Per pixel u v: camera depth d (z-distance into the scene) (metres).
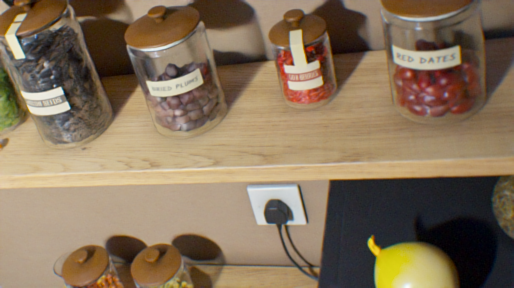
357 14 0.921
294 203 1.140
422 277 0.723
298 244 1.209
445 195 0.912
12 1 1.059
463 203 0.892
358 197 0.954
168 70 0.908
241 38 0.994
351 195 0.962
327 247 0.898
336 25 0.939
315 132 0.830
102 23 1.048
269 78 0.956
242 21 0.977
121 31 1.047
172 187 1.214
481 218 0.864
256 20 0.970
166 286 1.216
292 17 0.829
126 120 0.974
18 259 1.475
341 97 0.872
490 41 0.877
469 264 0.814
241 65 1.005
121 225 1.313
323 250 0.896
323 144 0.808
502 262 0.803
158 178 0.867
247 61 1.014
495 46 0.865
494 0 0.858
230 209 1.205
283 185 1.132
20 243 1.439
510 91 0.788
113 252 1.369
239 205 1.193
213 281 1.259
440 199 0.909
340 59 0.943
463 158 0.724
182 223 1.262
